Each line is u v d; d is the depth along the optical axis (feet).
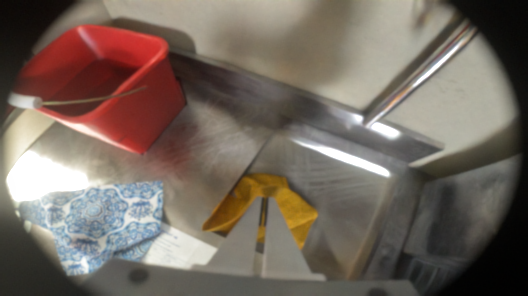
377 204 1.316
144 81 1.010
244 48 1.199
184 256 1.120
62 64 1.159
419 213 1.353
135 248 1.109
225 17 1.037
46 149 1.352
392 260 1.247
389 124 1.227
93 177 1.290
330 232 1.222
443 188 1.277
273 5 0.873
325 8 0.795
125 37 1.103
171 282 0.211
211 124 1.524
